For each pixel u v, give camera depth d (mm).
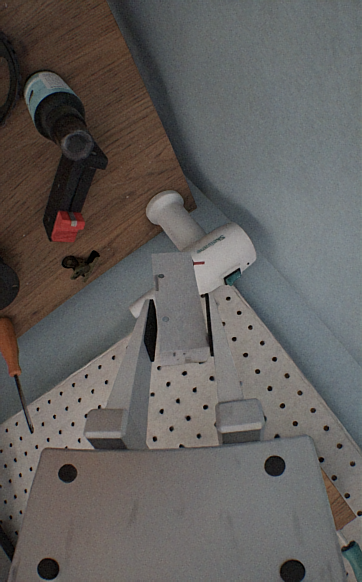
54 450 88
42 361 474
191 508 70
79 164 277
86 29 217
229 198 416
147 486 77
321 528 61
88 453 86
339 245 231
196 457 83
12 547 301
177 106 348
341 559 54
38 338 497
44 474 81
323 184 199
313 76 137
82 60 238
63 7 192
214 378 365
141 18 249
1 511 352
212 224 495
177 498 73
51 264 405
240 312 398
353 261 225
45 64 223
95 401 393
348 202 185
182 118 362
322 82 135
